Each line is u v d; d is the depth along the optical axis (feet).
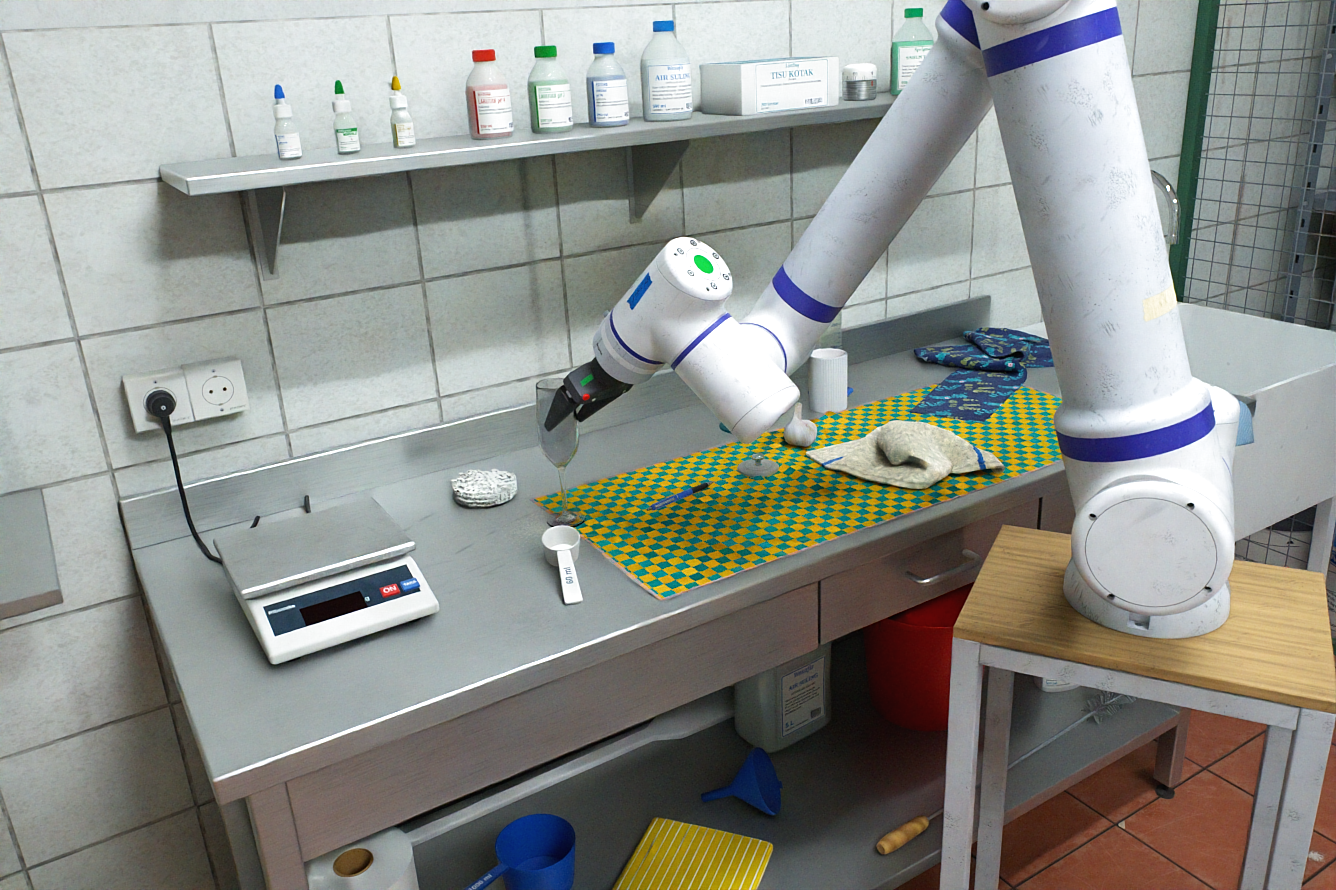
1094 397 3.647
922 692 6.891
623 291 6.327
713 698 7.423
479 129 5.160
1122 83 3.381
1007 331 7.796
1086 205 3.438
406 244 5.556
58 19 4.499
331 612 4.276
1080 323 3.581
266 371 5.358
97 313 4.884
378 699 3.915
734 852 6.035
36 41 4.479
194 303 5.091
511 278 5.923
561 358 6.231
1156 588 3.688
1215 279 9.534
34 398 4.845
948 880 4.936
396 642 4.279
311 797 3.852
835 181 6.942
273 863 3.808
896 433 5.632
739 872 5.891
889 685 7.007
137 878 5.742
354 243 5.412
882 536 4.946
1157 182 7.662
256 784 3.616
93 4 4.549
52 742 5.309
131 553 5.257
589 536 5.076
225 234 5.079
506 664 4.091
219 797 3.559
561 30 5.677
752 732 6.932
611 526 5.167
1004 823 6.322
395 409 5.776
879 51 6.837
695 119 5.699
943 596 7.477
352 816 3.965
